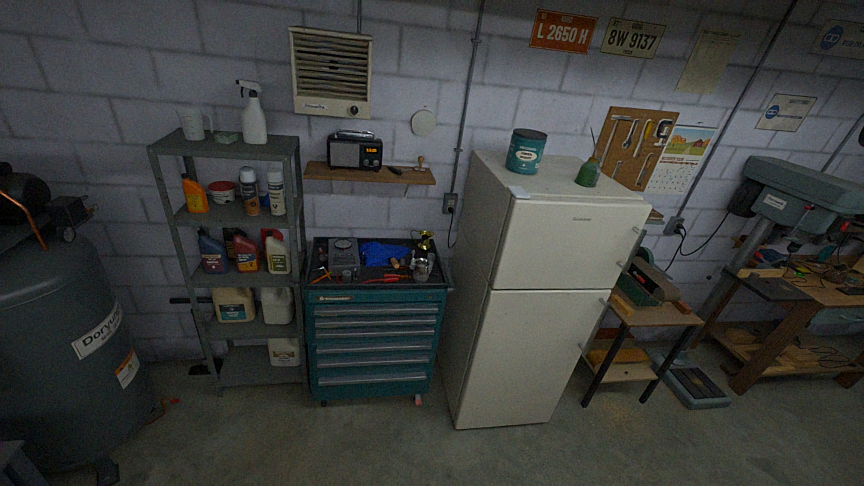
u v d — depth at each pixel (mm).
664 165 2120
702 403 2429
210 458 1868
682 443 2240
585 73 1780
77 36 1417
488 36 1628
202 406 2099
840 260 2697
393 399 2270
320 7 1480
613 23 1679
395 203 1994
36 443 1445
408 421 2156
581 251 1526
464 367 1937
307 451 1947
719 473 2106
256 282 1779
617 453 2135
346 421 2114
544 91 1795
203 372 2275
